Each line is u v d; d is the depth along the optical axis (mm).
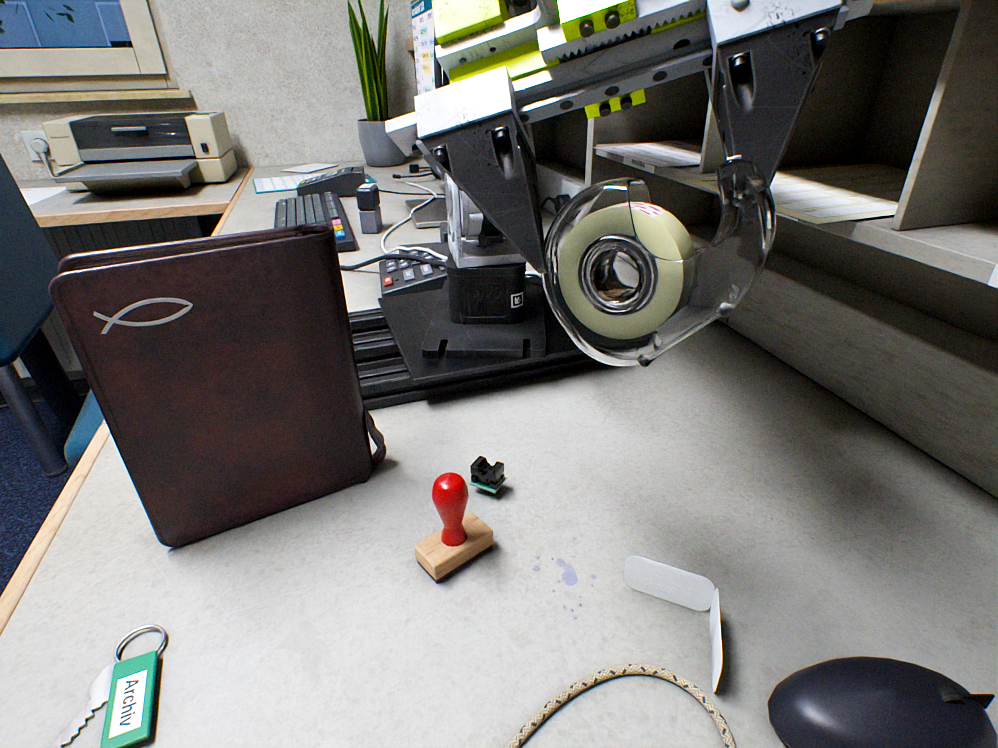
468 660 328
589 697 308
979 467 445
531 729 290
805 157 546
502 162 240
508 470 478
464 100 239
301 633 345
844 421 534
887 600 360
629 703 305
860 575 377
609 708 303
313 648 336
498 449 504
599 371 626
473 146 239
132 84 1781
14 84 1700
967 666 320
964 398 448
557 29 230
